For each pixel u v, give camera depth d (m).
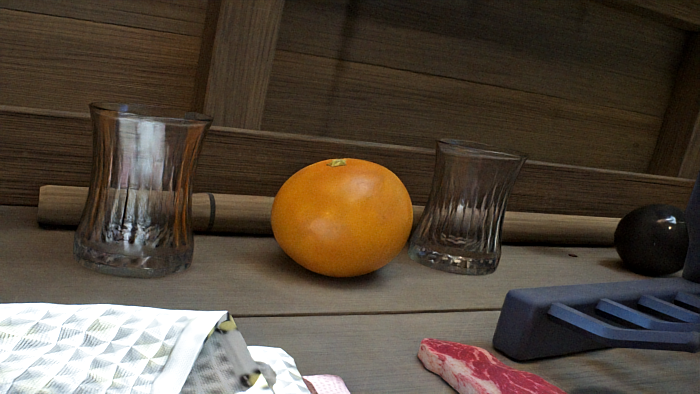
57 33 0.446
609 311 0.278
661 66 0.695
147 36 0.472
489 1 0.580
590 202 0.595
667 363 0.296
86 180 0.405
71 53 0.454
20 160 0.385
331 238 0.318
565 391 0.251
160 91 0.489
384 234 0.324
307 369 0.238
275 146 0.450
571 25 0.627
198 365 0.188
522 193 0.557
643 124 0.712
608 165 0.710
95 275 0.298
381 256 0.332
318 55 0.532
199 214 0.385
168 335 0.178
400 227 0.331
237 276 0.329
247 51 0.462
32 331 0.169
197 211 0.385
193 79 0.496
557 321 0.264
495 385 0.228
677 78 0.708
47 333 0.170
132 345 0.175
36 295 0.263
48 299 0.261
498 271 0.417
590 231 0.527
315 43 0.527
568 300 0.274
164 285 0.300
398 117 0.581
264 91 0.477
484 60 0.599
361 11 0.534
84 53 0.458
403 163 0.497
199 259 0.347
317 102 0.545
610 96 0.678
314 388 0.211
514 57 0.611
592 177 0.586
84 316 0.178
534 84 0.631
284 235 0.332
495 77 0.610
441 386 0.240
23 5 0.430
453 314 0.322
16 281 0.274
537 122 0.648
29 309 0.176
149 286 0.295
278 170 0.457
